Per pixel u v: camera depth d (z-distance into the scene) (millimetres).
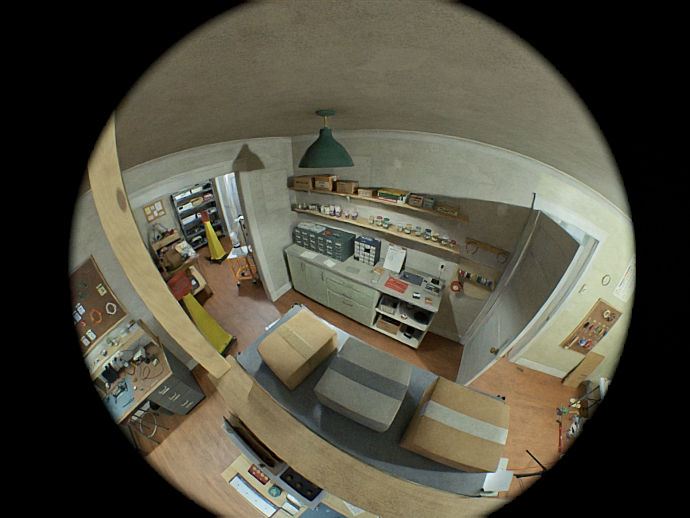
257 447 495
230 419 572
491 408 334
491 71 172
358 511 458
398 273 2151
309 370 557
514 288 1319
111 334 735
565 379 1268
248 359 590
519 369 1736
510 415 1271
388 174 1748
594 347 930
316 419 443
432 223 1763
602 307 800
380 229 1904
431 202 1528
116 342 731
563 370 1348
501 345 1154
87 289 478
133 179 756
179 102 247
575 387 1112
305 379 554
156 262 3419
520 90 185
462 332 2184
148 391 769
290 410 458
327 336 600
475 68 187
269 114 708
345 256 2303
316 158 830
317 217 2588
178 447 817
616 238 542
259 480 560
